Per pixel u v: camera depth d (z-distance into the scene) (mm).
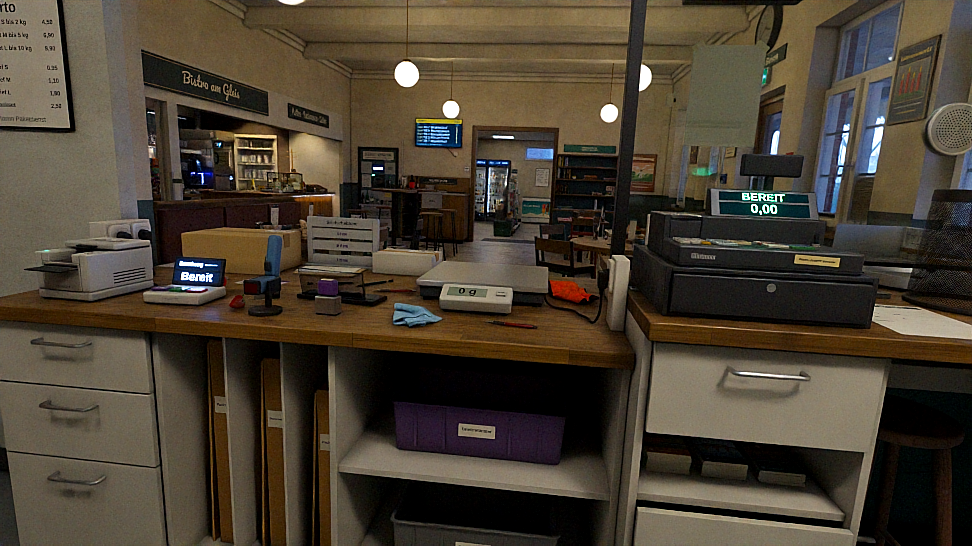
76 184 1772
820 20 4405
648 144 9903
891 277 1482
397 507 1491
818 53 4511
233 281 1708
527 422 1341
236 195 8117
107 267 1401
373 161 10621
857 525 1069
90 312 1276
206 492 1546
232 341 1365
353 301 1456
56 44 1677
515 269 1787
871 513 1780
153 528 1396
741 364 1023
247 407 1455
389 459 1360
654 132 9851
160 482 1381
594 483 1287
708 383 1038
